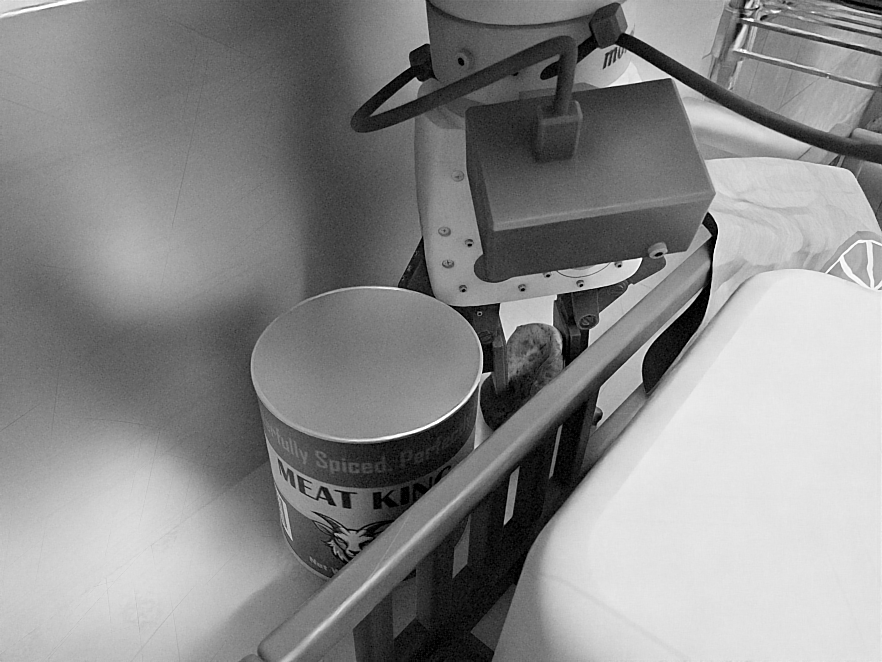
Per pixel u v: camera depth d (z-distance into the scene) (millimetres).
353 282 370
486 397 412
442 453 285
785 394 209
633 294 501
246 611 317
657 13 494
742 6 619
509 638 184
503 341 375
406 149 356
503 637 192
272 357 295
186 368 309
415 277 344
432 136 281
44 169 227
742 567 165
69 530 299
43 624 310
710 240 370
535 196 209
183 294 290
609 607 157
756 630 154
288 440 277
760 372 216
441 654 292
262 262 315
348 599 215
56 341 256
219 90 261
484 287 332
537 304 490
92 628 310
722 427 199
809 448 193
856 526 175
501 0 229
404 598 323
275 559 337
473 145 219
